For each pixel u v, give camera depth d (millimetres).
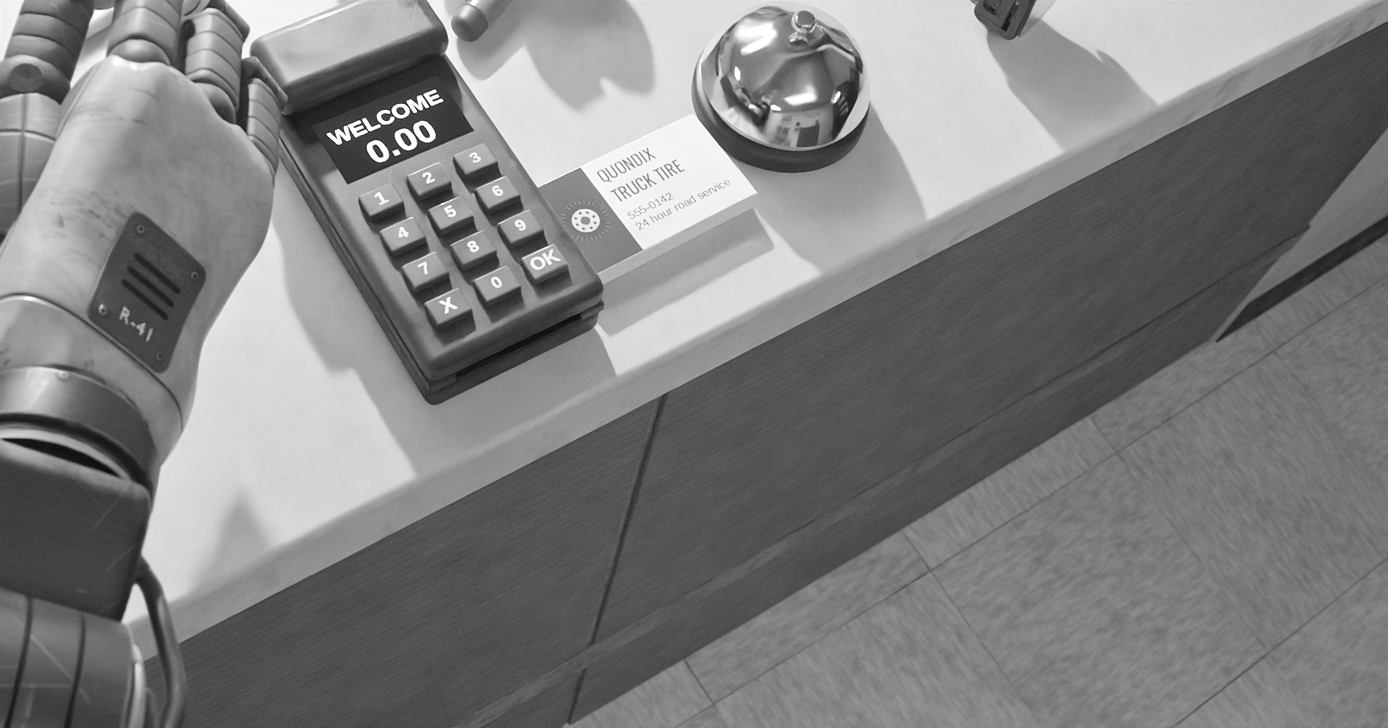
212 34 508
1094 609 1755
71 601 391
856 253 688
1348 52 1144
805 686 1657
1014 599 1745
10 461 391
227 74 500
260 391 609
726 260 675
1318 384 1963
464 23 699
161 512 578
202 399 604
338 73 625
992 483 1814
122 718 359
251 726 937
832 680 1665
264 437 600
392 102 643
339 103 639
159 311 453
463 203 620
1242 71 790
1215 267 1502
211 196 475
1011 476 1823
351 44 632
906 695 1669
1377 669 1773
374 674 994
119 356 437
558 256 615
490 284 604
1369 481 1903
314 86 621
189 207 467
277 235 645
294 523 585
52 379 414
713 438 999
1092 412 1755
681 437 960
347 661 941
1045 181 747
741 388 949
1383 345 2014
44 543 391
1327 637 1784
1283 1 818
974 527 1782
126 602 402
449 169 632
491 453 620
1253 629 1774
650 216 665
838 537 1487
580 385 634
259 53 624
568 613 1145
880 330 1018
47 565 390
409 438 610
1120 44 779
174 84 468
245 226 486
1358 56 1171
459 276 608
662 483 1015
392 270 604
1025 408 1503
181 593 564
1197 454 1880
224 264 479
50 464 397
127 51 464
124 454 417
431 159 633
